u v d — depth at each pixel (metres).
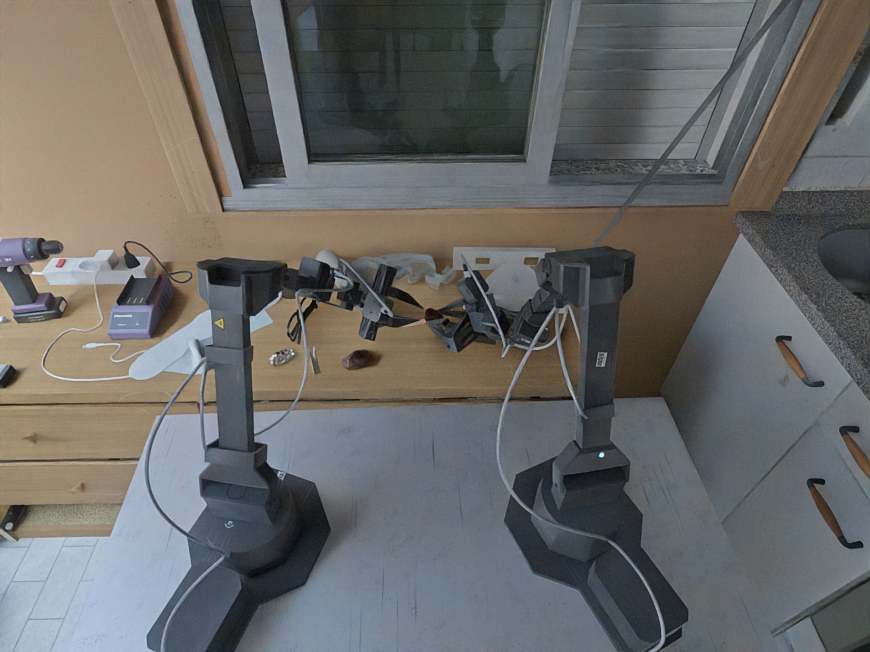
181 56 1.028
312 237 1.337
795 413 1.151
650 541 0.802
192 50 1.017
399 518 0.829
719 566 0.775
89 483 1.308
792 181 1.245
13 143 1.148
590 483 0.719
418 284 1.278
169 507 0.843
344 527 0.819
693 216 1.310
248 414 0.675
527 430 0.944
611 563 0.727
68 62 1.032
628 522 0.814
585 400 0.674
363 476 0.881
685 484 0.869
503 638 0.710
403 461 0.901
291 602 0.742
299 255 1.377
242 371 0.650
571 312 0.794
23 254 1.069
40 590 1.495
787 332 1.172
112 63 1.035
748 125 1.142
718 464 1.451
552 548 0.778
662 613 0.682
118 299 1.151
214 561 0.774
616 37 1.161
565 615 0.729
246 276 0.618
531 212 1.282
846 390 1.012
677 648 0.700
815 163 1.212
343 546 0.798
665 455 0.907
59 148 1.158
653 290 1.484
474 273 0.966
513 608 0.736
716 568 0.773
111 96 1.080
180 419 0.963
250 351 0.656
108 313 1.208
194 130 1.121
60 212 1.274
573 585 0.749
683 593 0.749
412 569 0.774
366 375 1.075
